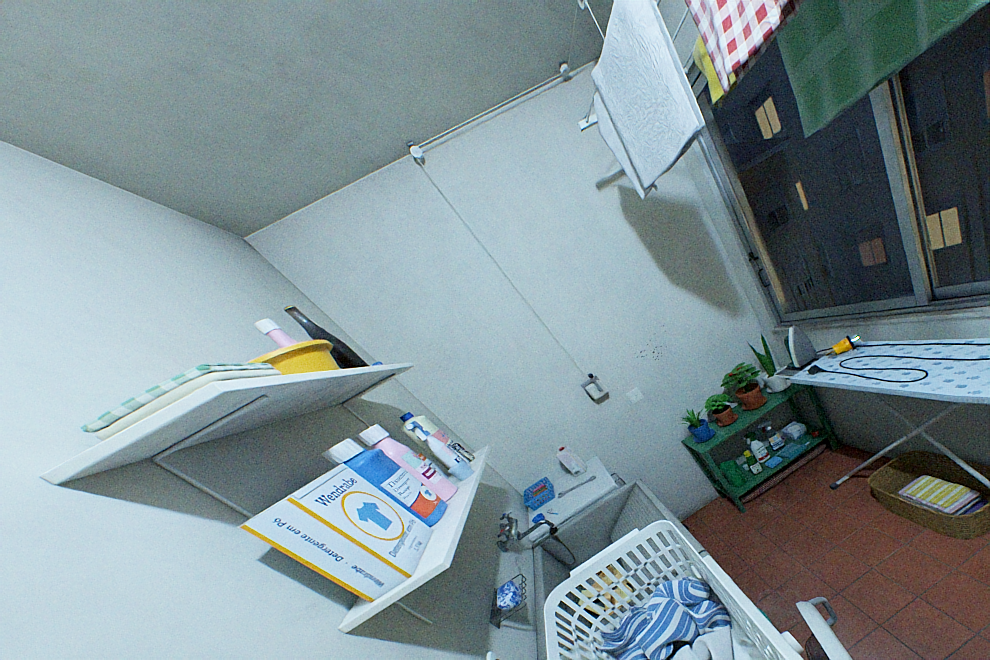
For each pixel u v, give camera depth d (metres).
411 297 1.613
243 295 1.100
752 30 0.621
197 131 0.936
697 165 1.722
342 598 0.661
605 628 0.883
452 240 1.592
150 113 0.842
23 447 0.443
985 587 1.301
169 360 0.710
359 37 0.938
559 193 1.659
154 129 0.878
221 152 1.023
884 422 1.890
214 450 0.655
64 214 0.747
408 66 1.091
